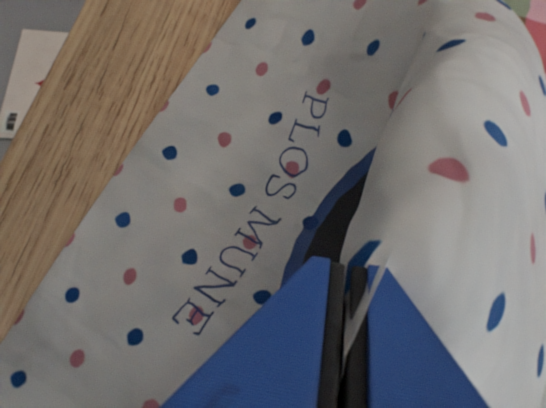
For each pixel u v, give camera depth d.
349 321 0.054
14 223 0.225
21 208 0.228
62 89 0.246
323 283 0.058
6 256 0.221
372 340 0.050
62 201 0.229
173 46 0.253
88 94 0.245
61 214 0.227
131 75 0.248
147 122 0.240
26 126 0.240
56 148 0.236
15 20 0.850
